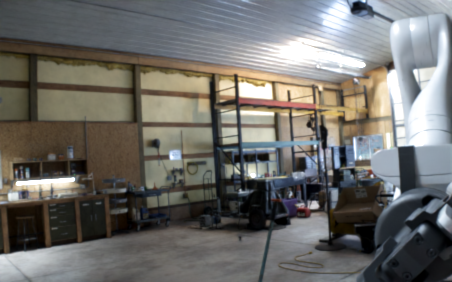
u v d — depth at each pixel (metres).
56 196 7.231
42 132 7.579
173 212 9.774
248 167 11.656
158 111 9.702
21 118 7.436
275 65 11.867
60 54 7.902
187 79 10.379
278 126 12.483
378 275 0.270
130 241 7.244
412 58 0.631
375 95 13.980
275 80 12.495
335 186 9.964
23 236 7.148
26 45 7.413
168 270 5.098
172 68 9.898
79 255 6.145
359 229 5.475
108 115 8.777
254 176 11.281
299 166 13.027
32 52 7.493
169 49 9.358
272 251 5.873
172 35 8.689
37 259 5.888
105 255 6.109
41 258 5.957
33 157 7.418
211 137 10.794
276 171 12.470
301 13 8.819
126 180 8.808
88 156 8.229
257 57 10.974
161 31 8.397
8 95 7.282
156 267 5.275
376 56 12.677
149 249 6.471
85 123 8.216
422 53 0.619
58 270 5.202
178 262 5.511
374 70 13.975
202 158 10.530
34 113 7.499
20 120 7.504
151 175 9.434
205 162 10.393
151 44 8.905
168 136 9.852
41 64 7.776
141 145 9.155
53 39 7.662
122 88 9.058
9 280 4.698
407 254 0.248
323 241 6.229
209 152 10.707
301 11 8.703
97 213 7.544
